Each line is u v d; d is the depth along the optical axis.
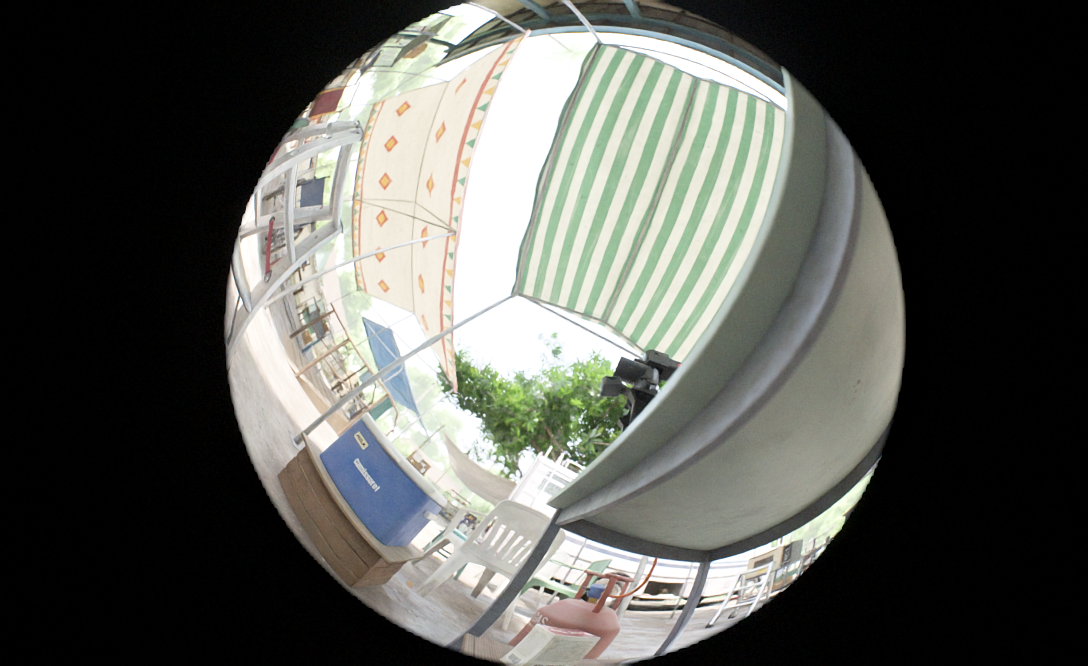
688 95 1.008
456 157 2.209
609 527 0.408
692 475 0.222
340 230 0.484
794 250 0.094
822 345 0.100
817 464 0.120
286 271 0.266
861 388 0.067
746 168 1.014
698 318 1.733
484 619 0.122
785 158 0.068
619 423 0.494
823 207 0.059
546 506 3.312
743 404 0.120
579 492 0.353
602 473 0.290
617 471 0.274
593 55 0.868
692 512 0.260
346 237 11.777
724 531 0.260
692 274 1.621
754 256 0.117
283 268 0.253
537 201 1.853
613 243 1.953
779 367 0.097
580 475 0.334
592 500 0.304
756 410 0.110
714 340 0.153
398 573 0.322
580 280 2.226
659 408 0.201
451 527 0.908
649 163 1.481
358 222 4.109
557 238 1.983
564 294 2.373
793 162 0.062
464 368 6.302
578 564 2.379
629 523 0.357
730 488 0.205
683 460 0.157
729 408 0.136
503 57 1.202
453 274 2.837
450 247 2.859
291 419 0.497
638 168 1.510
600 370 6.943
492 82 1.447
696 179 1.340
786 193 0.079
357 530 0.203
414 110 2.475
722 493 0.215
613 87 1.100
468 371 6.268
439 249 3.114
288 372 0.818
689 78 0.857
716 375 0.163
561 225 1.905
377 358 7.249
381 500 0.359
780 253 0.102
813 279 0.078
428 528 2.156
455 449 6.317
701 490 0.228
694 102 1.029
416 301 4.967
